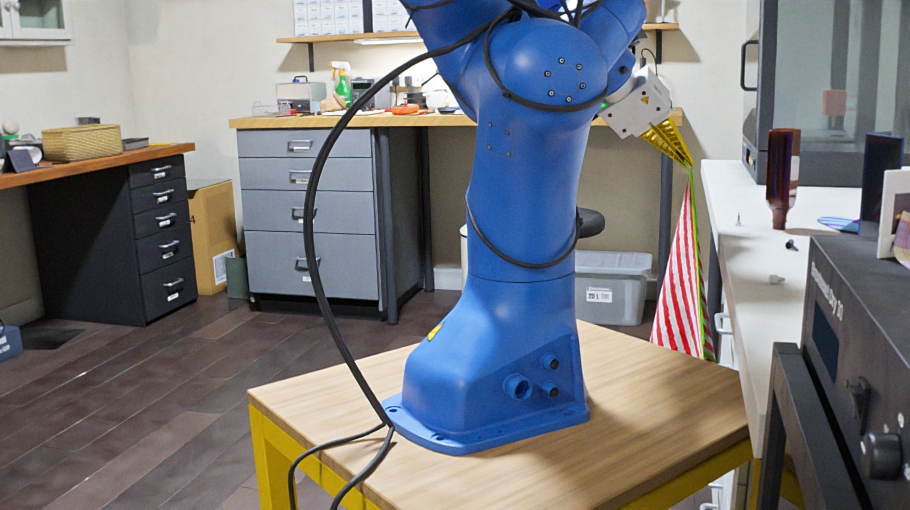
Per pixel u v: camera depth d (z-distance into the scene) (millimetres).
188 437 2203
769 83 1528
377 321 3226
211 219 3626
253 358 2828
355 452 703
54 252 3246
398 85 3481
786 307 780
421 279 3697
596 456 684
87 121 3150
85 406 2414
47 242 3244
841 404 367
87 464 2037
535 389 747
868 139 997
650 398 801
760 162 1569
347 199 3077
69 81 3481
